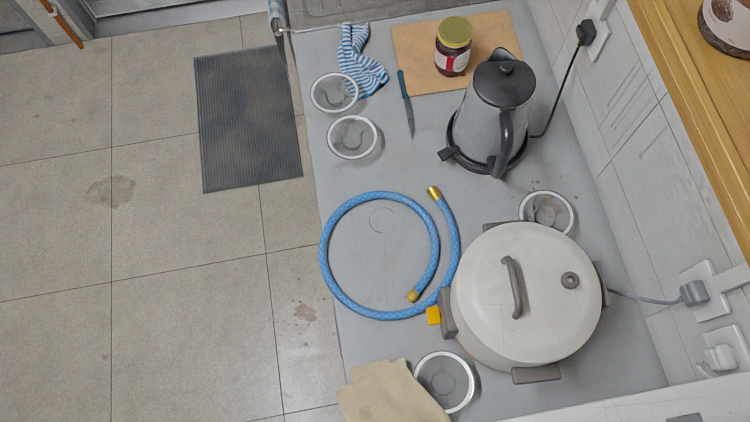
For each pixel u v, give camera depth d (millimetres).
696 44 552
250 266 2021
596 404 600
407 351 1010
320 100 1222
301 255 2032
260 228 2077
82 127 2266
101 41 2433
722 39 531
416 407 940
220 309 1963
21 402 1860
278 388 1855
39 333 1947
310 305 1960
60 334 1944
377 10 1315
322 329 1926
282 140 2212
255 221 2088
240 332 1930
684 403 599
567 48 1138
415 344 1015
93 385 1875
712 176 507
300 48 1278
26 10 2227
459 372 994
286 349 1904
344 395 984
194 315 1957
